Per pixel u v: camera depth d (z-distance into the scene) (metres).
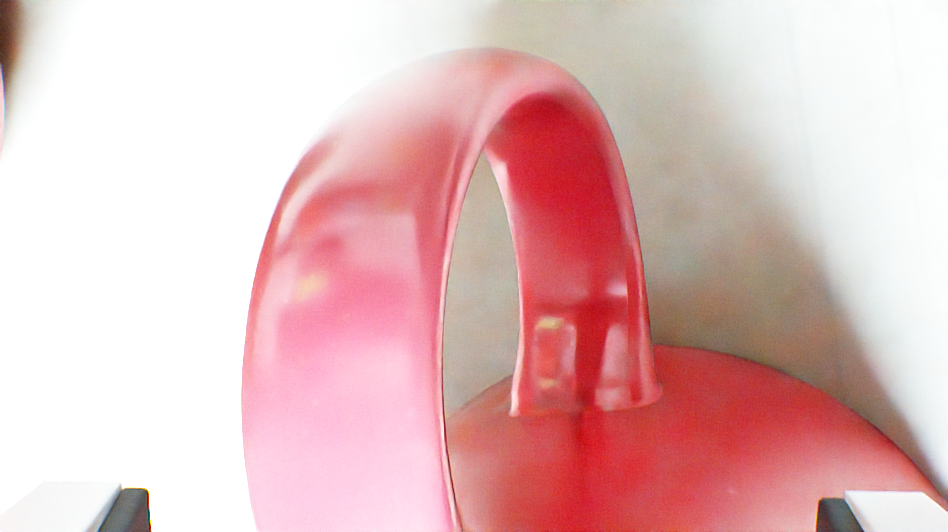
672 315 0.165
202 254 0.184
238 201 0.180
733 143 0.158
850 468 0.143
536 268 0.151
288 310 0.090
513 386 0.149
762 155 0.158
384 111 0.100
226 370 0.187
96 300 0.190
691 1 0.156
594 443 0.134
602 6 0.159
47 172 0.188
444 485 0.087
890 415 0.160
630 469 0.127
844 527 0.093
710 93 0.158
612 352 0.146
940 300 0.155
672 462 0.130
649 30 0.158
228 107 0.177
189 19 0.176
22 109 0.187
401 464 0.086
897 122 0.152
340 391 0.087
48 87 0.185
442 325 0.089
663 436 0.136
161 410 0.191
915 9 0.149
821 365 0.161
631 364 0.145
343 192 0.094
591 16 0.160
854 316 0.159
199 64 0.177
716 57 0.157
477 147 0.099
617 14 0.159
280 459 0.088
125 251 0.187
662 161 0.161
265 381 0.089
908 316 0.157
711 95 0.158
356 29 0.169
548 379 0.146
